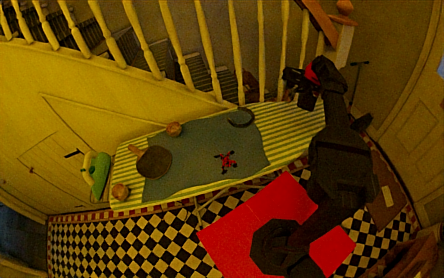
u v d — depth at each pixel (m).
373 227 0.912
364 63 1.182
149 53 0.514
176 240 1.171
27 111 0.418
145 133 0.790
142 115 0.703
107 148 0.786
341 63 0.716
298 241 0.270
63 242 1.091
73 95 0.500
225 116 0.751
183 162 0.627
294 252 0.331
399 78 0.900
